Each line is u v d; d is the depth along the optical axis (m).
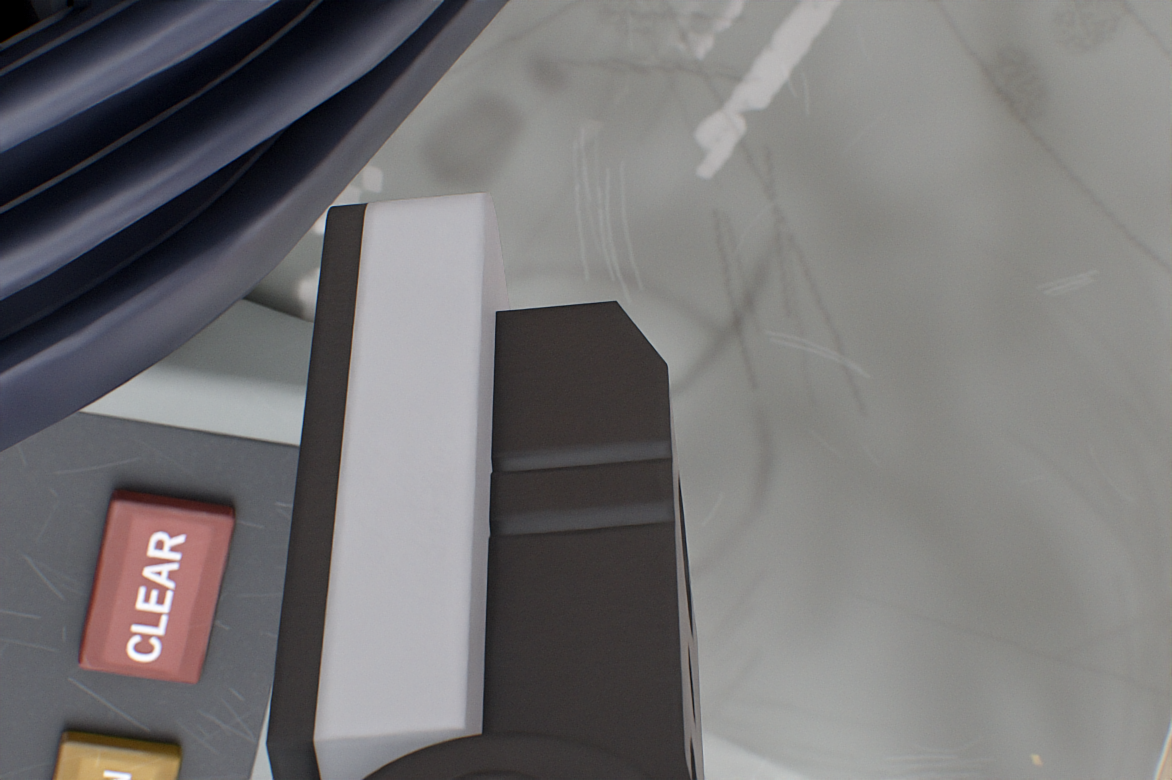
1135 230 0.562
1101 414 0.577
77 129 0.278
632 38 0.571
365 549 0.117
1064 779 0.609
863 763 0.618
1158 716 0.599
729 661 0.616
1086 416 0.578
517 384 0.132
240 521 0.584
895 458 0.591
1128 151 0.557
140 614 0.587
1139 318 0.569
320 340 0.129
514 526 0.125
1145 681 0.596
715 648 0.616
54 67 0.258
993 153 0.563
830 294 0.581
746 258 0.582
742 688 0.618
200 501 0.582
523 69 0.578
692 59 0.570
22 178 0.278
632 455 0.128
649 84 0.573
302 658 0.113
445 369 0.126
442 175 0.590
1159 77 0.550
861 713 0.614
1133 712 0.600
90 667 0.592
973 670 0.604
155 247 0.304
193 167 0.276
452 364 0.127
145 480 0.578
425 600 0.115
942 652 0.604
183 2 0.262
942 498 0.592
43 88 0.254
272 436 0.577
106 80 0.256
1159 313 0.567
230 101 0.284
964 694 0.607
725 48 0.567
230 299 0.309
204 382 0.572
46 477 0.576
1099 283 0.568
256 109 0.281
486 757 0.106
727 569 0.608
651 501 0.125
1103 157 0.558
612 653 0.118
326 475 0.121
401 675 0.111
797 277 0.581
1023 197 0.565
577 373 0.132
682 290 0.588
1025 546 0.591
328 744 0.109
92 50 0.259
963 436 0.586
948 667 0.605
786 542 0.603
